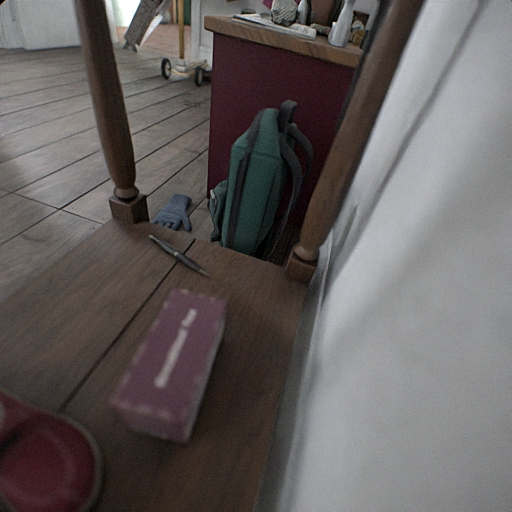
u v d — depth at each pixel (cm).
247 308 41.1
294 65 58.4
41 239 64.7
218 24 56.8
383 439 14.5
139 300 38.8
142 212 51.4
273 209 62.2
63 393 28.9
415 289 16.6
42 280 38.3
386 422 14.8
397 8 23.3
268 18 72.6
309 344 40.5
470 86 18.5
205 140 121.8
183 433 24.4
